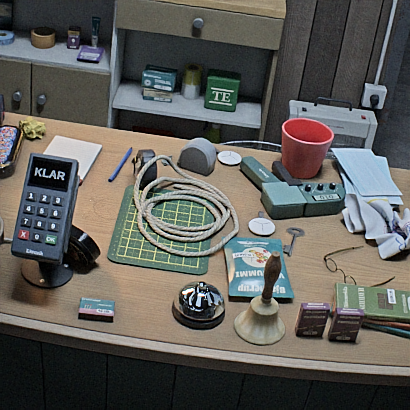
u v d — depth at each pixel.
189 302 1.155
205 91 3.011
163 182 1.512
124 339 1.112
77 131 1.634
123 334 1.122
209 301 1.160
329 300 1.263
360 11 2.864
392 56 2.937
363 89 3.013
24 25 2.916
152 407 1.173
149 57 2.963
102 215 1.385
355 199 1.465
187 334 1.144
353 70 2.974
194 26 2.598
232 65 2.968
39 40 2.791
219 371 1.125
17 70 2.725
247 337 1.148
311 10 2.869
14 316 1.111
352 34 2.907
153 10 2.607
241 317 1.176
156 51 2.951
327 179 1.610
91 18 2.897
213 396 1.154
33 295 1.162
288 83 3.008
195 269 1.284
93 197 1.430
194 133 3.108
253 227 1.406
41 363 1.138
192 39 2.924
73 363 1.132
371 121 2.883
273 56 2.693
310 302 1.253
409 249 1.423
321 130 1.625
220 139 3.027
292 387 1.138
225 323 1.180
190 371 1.127
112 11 2.882
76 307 1.157
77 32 2.813
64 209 1.140
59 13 2.890
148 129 3.061
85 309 1.136
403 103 4.142
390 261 1.382
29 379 1.157
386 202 1.459
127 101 2.846
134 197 1.417
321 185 1.497
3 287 1.164
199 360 1.112
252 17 2.608
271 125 3.094
